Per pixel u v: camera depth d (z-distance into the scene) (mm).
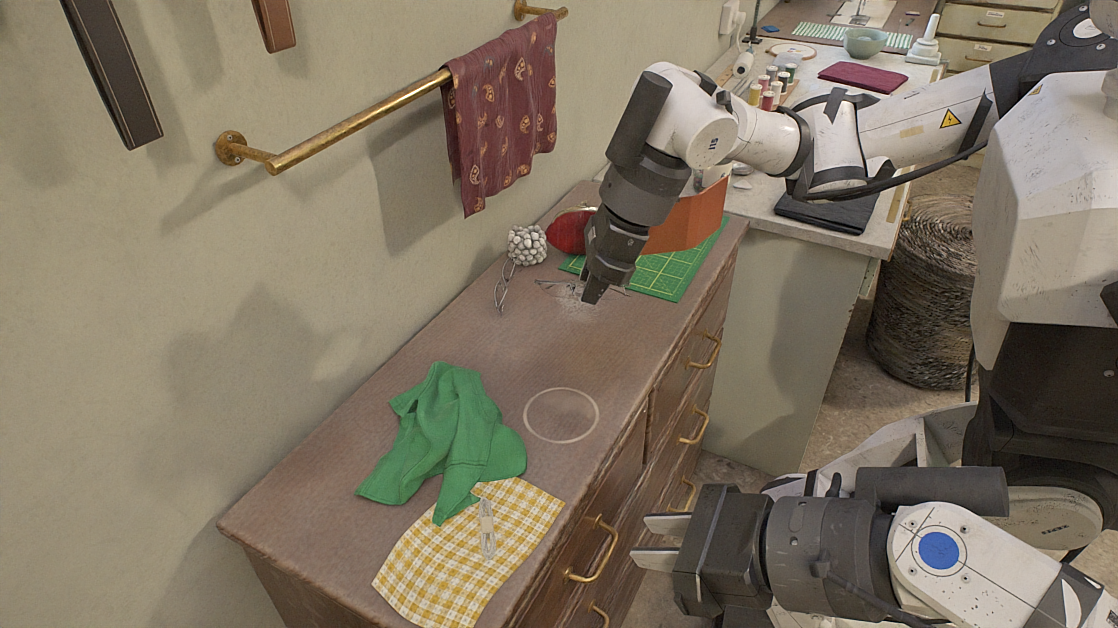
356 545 755
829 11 2524
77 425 622
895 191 1441
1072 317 527
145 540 728
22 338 558
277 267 779
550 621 867
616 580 1181
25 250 541
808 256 1375
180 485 748
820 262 1370
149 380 675
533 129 1014
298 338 844
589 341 1019
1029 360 608
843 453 1847
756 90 1764
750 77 1996
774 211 1387
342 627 810
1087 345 553
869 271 1351
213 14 622
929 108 780
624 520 1085
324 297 863
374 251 924
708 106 673
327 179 808
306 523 778
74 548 656
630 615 1503
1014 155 593
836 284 1380
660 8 1585
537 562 735
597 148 1498
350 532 768
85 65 540
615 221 778
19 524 602
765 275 1450
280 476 832
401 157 917
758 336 1552
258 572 857
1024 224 538
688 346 1142
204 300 705
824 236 1323
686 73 734
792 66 1880
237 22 646
